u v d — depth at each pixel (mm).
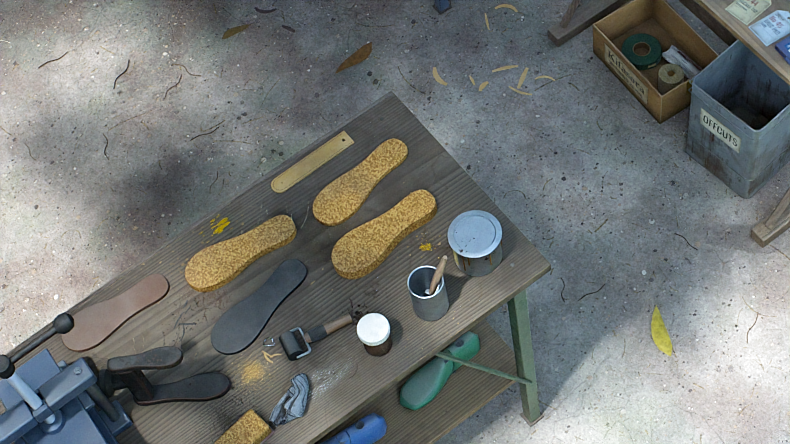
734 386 3442
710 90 3639
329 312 2639
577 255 3614
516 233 2740
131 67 3884
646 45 3936
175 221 3628
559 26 3940
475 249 2622
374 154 2809
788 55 3167
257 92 3848
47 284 3517
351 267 2656
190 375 2561
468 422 3370
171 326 2611
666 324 3522
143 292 2636
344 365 2584
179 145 3751
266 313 2623
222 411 2527
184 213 3641
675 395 3425
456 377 3188
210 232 2719
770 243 3651
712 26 3828
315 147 2828
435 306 2589
